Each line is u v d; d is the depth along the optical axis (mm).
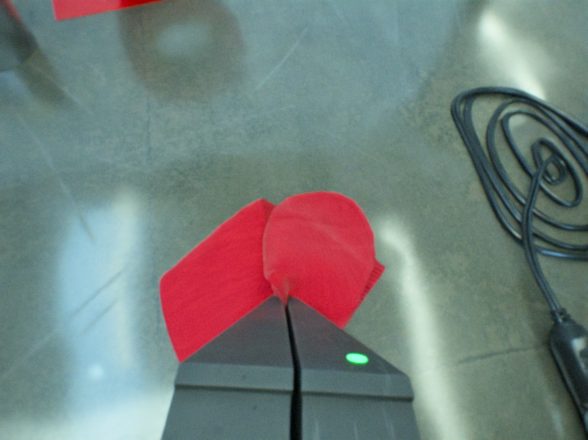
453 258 223
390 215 232
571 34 326
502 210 241
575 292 221
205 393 80
